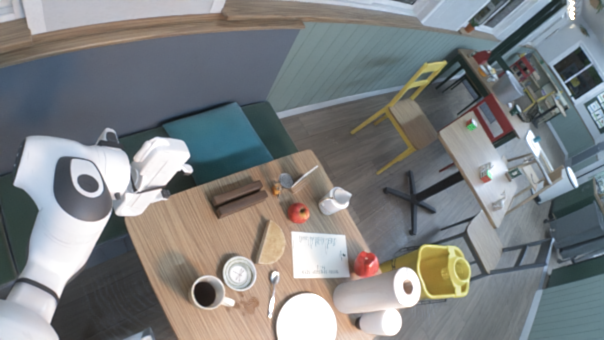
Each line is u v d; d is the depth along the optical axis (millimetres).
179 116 1259
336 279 940
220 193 884
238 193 863
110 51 771
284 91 1788
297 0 1162
